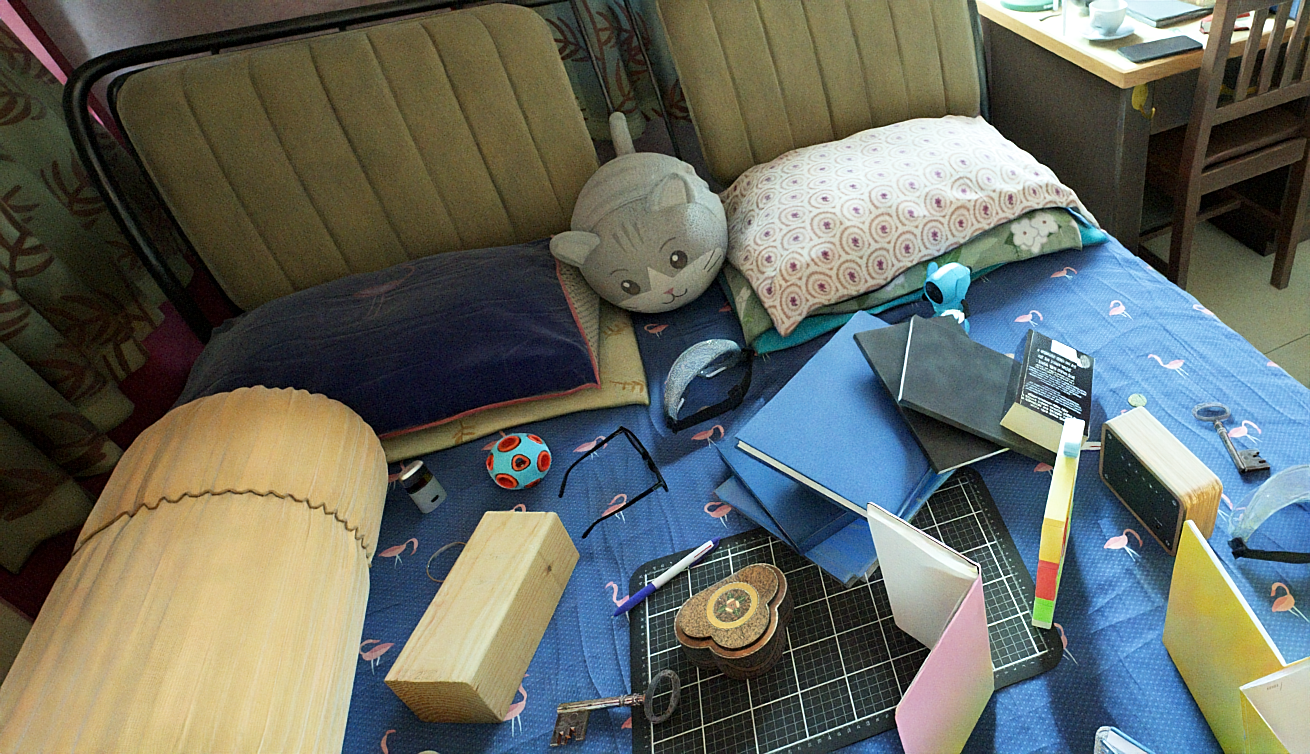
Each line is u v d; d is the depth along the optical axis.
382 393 1.099
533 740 0.809
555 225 1.454
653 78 1.481
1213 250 2.221
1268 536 0.942
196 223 1.225
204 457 0.845
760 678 0.843
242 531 0.792
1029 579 0.915
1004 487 1.027
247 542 0.786
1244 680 0.679
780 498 0.991
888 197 1.309
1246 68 1.567
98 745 0.612
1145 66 1.528
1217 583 0.685
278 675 0.715
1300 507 0.971
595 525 0.998
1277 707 0.618
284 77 1.233
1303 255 2.174
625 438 1.142
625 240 1.234
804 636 0.878
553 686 0.854
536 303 1.209
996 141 1.476
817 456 0.943
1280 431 1.070
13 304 0.990
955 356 1.083
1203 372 1.167
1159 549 0.938
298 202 1.274
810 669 0.847
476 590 0.850
